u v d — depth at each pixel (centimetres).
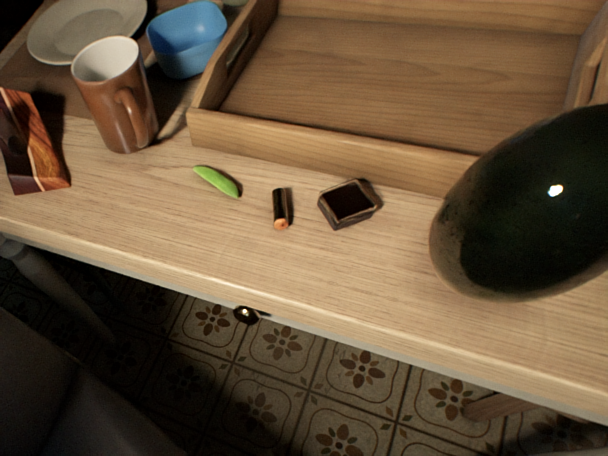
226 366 110.3
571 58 38.0
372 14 45.5
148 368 114.9
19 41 62.7
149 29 49.0
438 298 31.8
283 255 36.4
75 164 47.6
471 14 41.4
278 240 37.2
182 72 47.6
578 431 87.3
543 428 88.9
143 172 44.7
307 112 42.1
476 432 91.2
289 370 106.2
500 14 40.3
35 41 57.9
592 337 28.3
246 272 36.4
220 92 44.1
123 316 124.1
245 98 45.0
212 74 40.9
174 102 48.7
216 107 44.6
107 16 58.7
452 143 36.7
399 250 34.2
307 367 105.5
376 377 100.9
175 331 118.2
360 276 34.0
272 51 47.5
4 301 136.6
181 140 45.6
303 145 37.4
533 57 39.0
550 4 38.0
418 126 38.3
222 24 47.3
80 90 39.7
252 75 46.4
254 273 36.2
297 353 107.7
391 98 40.5
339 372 103.3
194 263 38.0
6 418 51.3
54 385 60.7
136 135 40.1
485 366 30.0
